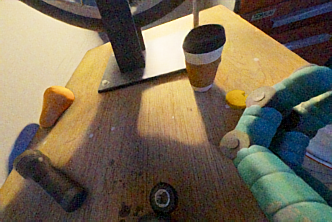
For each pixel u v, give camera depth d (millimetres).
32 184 235
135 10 283
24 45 348
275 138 55
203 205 150
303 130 51
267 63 252
